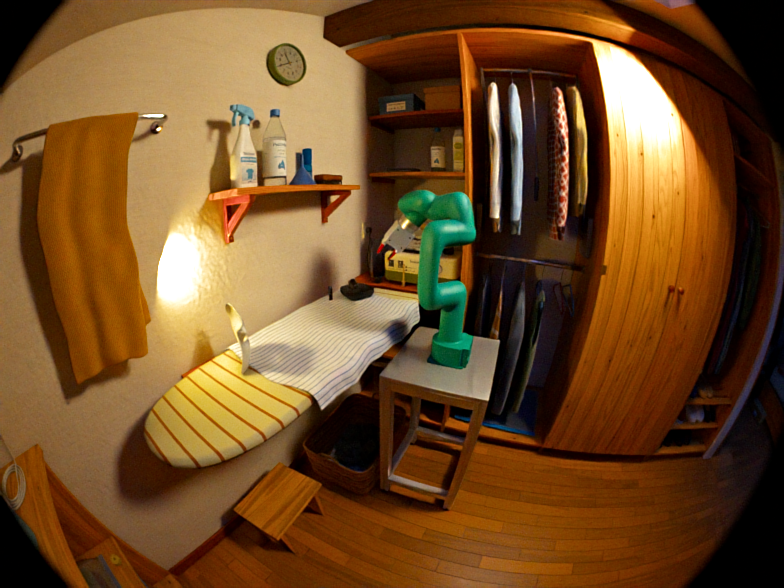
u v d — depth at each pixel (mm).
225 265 812
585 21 447
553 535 729
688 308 663
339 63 1064
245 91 702
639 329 828
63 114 209
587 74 744
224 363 714
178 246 648
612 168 732
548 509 880
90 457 351
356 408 1580
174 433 436
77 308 326
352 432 1336
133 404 527
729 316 537
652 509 558
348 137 1270
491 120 945
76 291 324
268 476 930
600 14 368
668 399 771
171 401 528
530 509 913
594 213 991
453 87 1135
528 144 1326
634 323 837
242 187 699
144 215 531
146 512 474
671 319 727
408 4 703
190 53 467
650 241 723
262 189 711
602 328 923
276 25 680
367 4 764
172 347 660
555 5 453
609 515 691
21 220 189
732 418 432
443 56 1080
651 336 798
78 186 284
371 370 1907
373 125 1423
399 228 1028
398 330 988
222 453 422
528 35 702
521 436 1313
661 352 777
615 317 882
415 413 1347
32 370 232
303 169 921
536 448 1269
